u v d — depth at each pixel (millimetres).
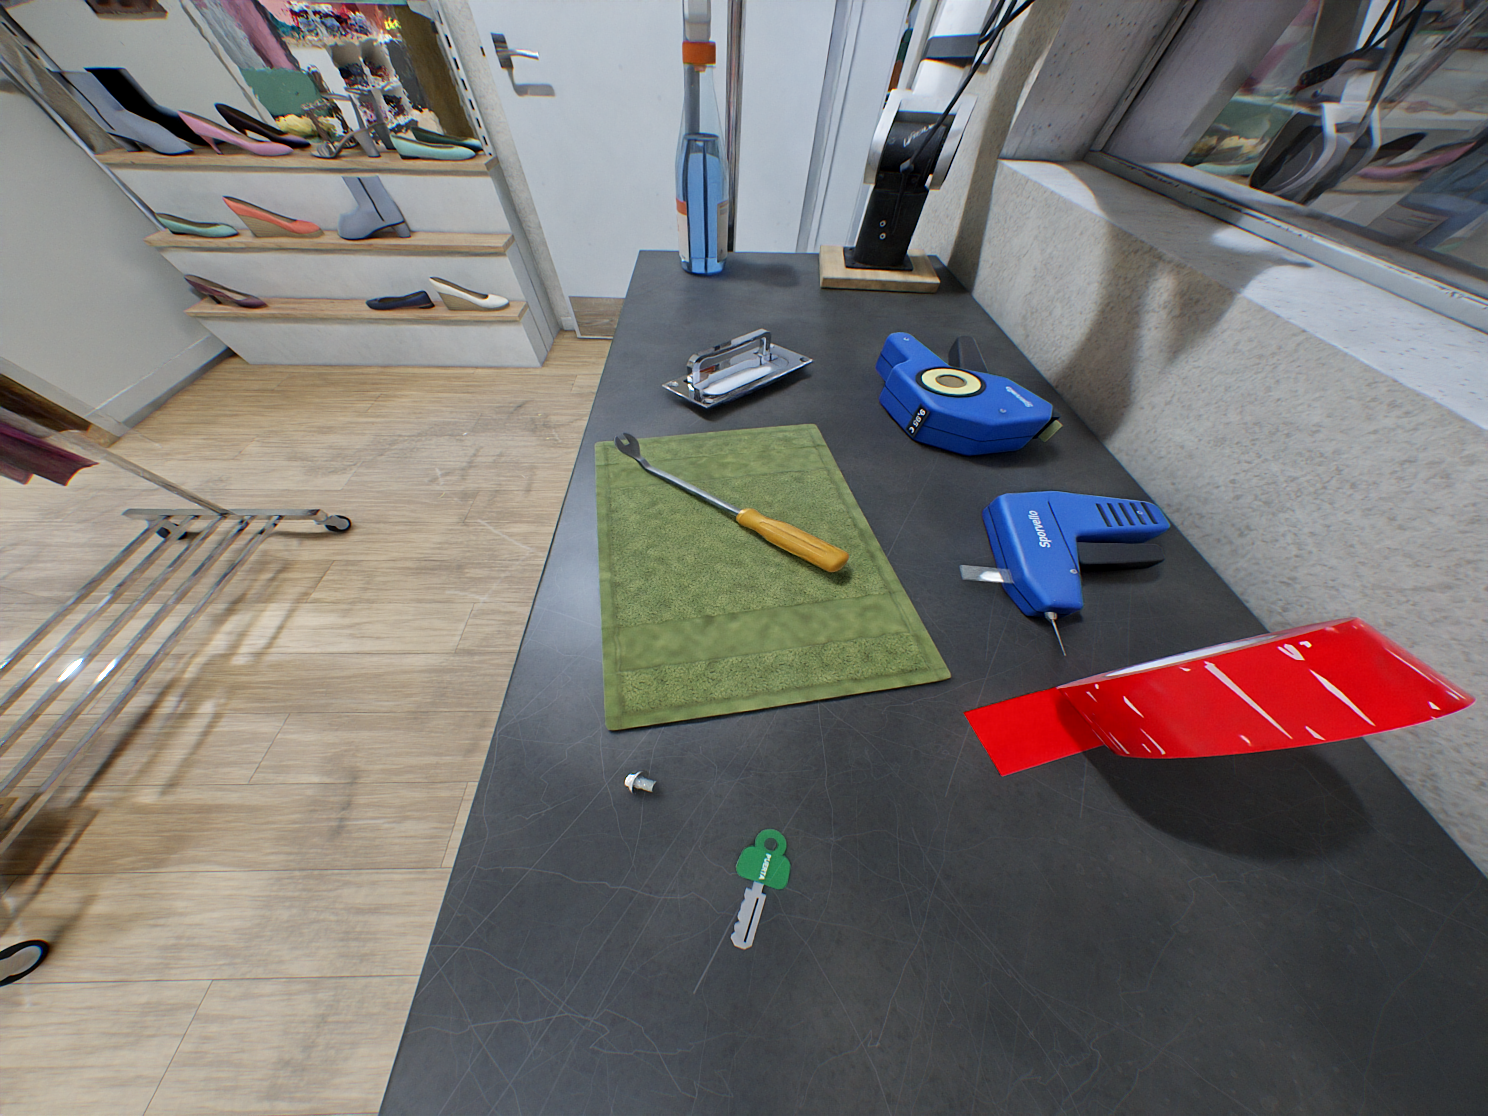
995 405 340
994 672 246
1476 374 223
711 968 168
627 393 414
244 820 899
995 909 181
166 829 887
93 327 1592
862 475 347
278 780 946
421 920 807
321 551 1335
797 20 1227
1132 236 357
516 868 186
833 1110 147
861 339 490
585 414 1802
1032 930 177
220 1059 698
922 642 252
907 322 519
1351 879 190
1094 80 466
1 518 1393
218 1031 716
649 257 635
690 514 312
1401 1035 161
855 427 387
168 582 1255
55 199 1500
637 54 1297
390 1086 149
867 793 207
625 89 1366
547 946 171
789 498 324
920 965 170
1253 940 176
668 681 235
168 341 1811
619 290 1964
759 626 257
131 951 774
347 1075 690
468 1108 146
